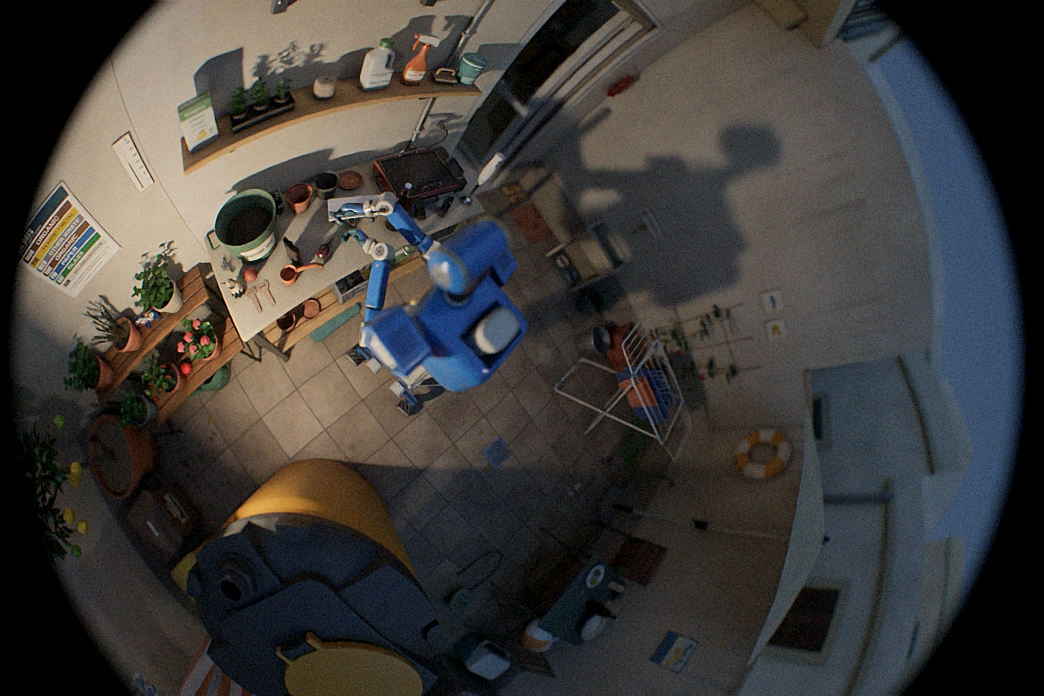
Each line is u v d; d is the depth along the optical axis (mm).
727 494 2067
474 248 592
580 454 2710
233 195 638
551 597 2041
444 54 689
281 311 862
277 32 211
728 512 1906
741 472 2075
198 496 945
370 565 685
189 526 740
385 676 492
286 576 509
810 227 1197
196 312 928
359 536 735
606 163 2074
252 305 791
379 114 852
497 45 747
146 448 661
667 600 1573
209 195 526
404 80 654
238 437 1219
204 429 1073
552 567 2103
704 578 1540
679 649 1128
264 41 209
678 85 1232
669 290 2431
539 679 1398
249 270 746
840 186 839
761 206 1415
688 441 3011
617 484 2966
